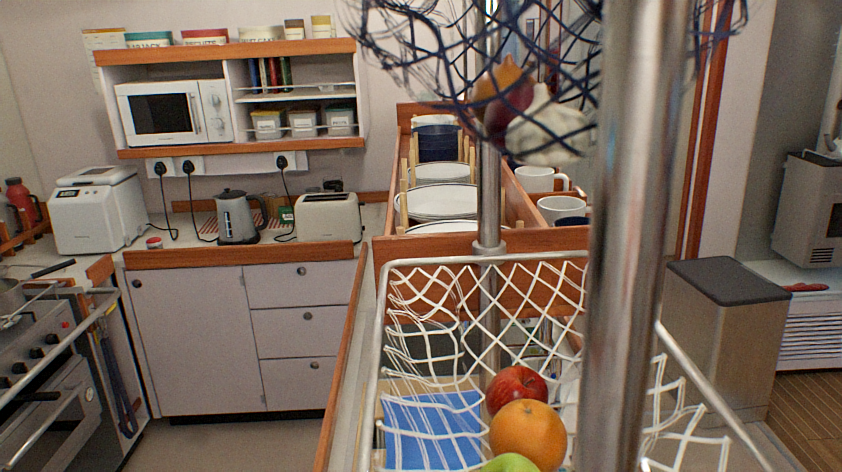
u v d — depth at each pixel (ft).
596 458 0.901
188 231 8.469
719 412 1.430
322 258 7.504
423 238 2.530
